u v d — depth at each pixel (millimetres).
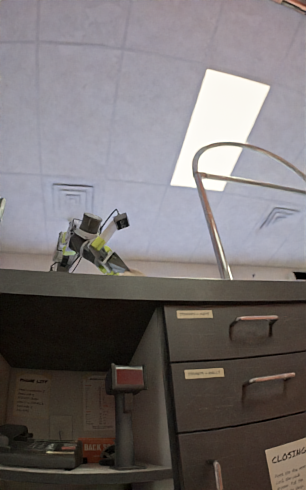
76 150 2400
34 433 781
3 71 1754
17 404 824
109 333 676
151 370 585
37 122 2137
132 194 2866
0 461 380
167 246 3577
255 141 2441
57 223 3101
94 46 1712
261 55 1808
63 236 968
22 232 3161
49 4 1432
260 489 371
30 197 2767
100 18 1559
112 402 899
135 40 1707
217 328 555
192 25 1636
